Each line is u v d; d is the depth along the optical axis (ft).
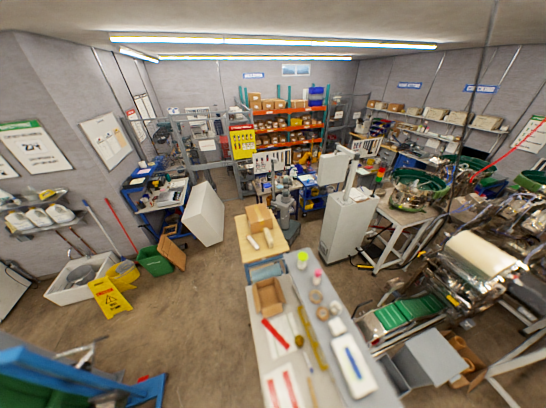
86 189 7.526
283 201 9.421
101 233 8.844
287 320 4.953
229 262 9.951
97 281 7.093
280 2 4.021
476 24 5.903
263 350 4.430
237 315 7.744
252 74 17.607
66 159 6.702
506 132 10.546
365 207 7.552
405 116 15.991
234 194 15.708
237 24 5.629
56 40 6.244
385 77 17.486
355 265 9.651
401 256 9.308
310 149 20.615
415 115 14.918
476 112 11.832
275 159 8.239
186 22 5.276
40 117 5.857
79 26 5.135
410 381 5.581
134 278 9.129
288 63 18.035
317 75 19.529
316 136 20.094
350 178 6.625
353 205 7.210
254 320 4.972
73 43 7.094
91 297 8.447
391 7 4.432
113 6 3.887
